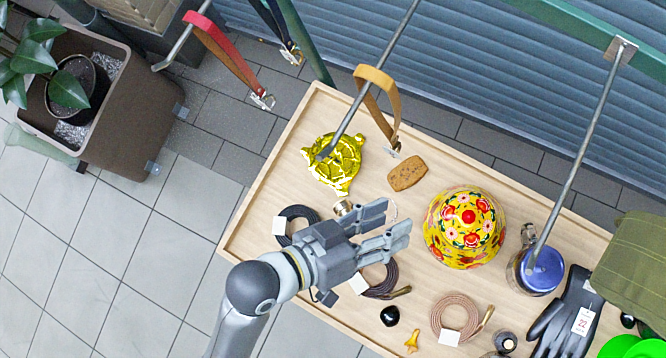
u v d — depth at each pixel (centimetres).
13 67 128.5
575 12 39.0
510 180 92.8
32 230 206.4
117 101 166.1
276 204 103.4
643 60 38.0
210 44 54.3
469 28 119.9
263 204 104.0
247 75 58.5
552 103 135.4
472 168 96.7
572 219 88.8
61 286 197.2
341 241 72.7
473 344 89.6
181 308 184.2
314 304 97.4
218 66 203.4
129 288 190.4
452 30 125.2
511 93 143.1
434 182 97.9
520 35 112.1
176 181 196.0
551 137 158.8
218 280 183.7
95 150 164.7
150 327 185.1
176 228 191.7
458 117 178.9
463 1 109.7
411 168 98.0
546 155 169.4
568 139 152.9
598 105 38.1
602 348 83.5
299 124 106.1
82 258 197.8
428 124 180.6
